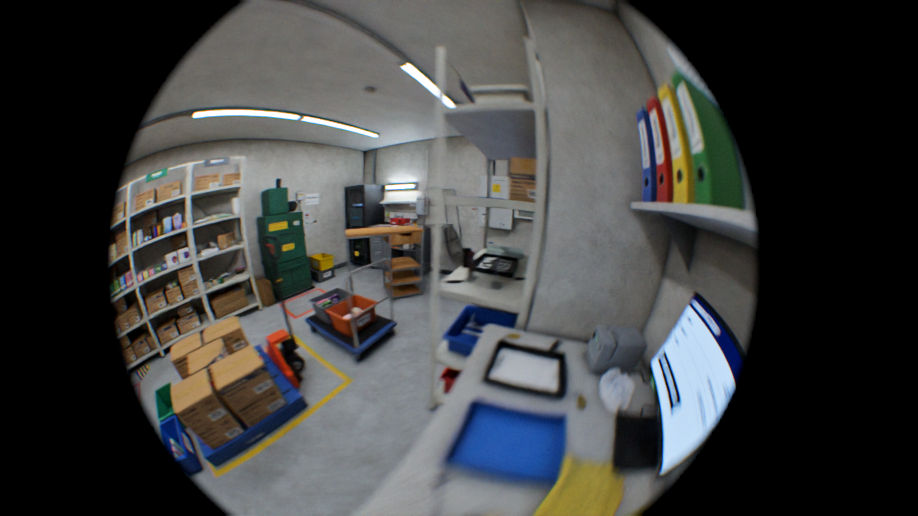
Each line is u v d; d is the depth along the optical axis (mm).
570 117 477
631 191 445
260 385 776
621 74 275
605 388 385
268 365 1215
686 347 157
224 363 685
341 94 1484
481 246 3510
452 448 317
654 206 298
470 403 414
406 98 1770
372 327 1944
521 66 987
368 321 1953
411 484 229
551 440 295
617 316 562
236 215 1722
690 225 241
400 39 777
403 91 1602
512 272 1159
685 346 163
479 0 367
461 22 594
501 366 567
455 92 1620
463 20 572
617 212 495
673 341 218
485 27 614
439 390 1283
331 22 427
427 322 2376
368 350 1833
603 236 542
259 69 595
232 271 2057
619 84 307
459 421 393
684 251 272
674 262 358
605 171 479
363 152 4083
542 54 413
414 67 1137
